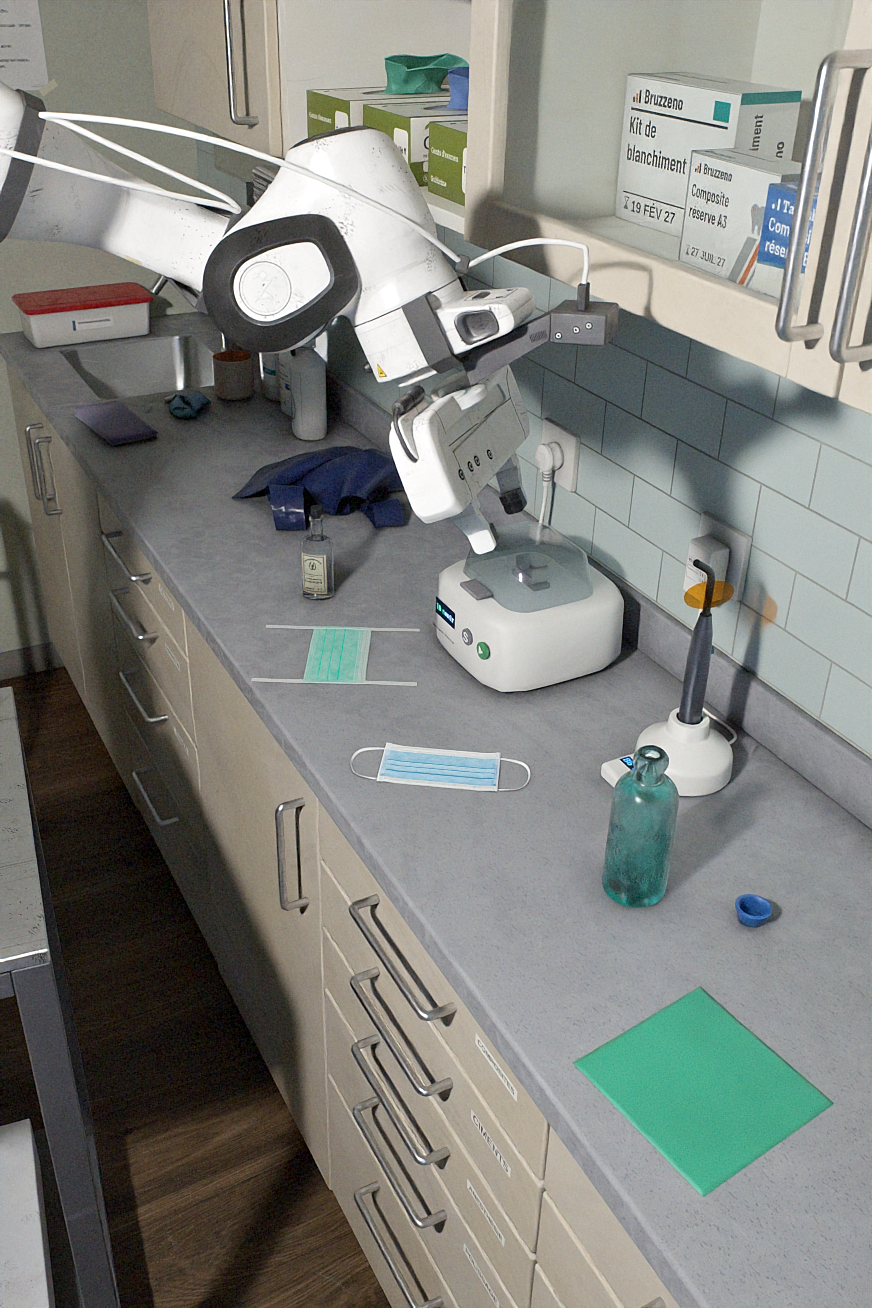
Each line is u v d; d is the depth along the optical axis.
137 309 2.727
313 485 1.985
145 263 0.973
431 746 1.412
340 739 1.420
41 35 2.526
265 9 1.460
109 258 2.802
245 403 2.397
